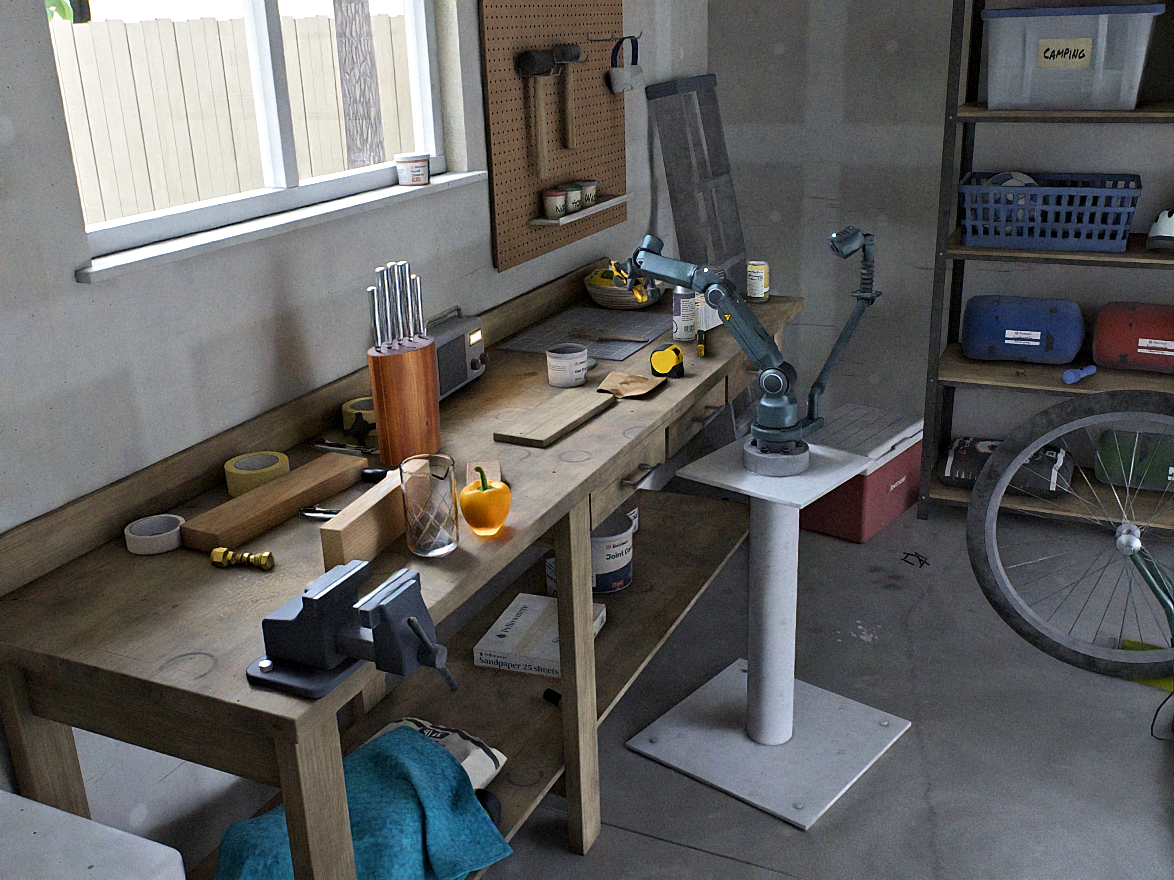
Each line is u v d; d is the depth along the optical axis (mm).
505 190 3045
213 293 2148
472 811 2223
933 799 2652
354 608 1433
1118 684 3072
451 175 2862
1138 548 2471
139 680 1543
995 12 3534
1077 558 3776
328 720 1587
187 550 1916
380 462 2273
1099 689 3053
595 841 2555
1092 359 4041
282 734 1455
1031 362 4031
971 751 2818
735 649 3307
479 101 2920
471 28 2846
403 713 2649
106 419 1954
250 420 2263
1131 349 3811
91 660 1589
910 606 3511
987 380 3855
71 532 1885
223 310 2177
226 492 2152
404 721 2471
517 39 3010
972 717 2952
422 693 2726
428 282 2803
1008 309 3960
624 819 2622
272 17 2293
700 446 4821
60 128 1804
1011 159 4030
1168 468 3915
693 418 2821
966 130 4054
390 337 2190
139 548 1904
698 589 3173
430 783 2249
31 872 1248
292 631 1518
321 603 1465
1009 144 4017
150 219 2069
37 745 1823
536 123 3073
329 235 2438
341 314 2507
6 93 1712
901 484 4069
